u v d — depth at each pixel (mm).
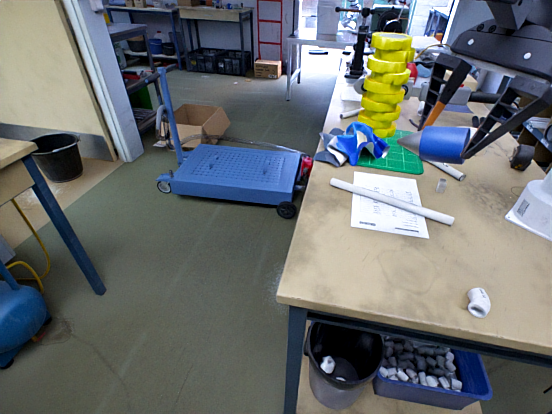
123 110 2291
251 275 1605
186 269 1620
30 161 1034
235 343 1312
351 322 635
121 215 1944
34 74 2090
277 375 1216
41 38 1922
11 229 1808
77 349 1267
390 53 870
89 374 1192
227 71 4538
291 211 1950
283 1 4290
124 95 2278
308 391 1020
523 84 301
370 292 532
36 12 1827
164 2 4590
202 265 1645
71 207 1988
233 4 4126
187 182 1955
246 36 4661
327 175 831
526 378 1245
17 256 1647
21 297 1147
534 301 531
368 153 934
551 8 292
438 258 602
